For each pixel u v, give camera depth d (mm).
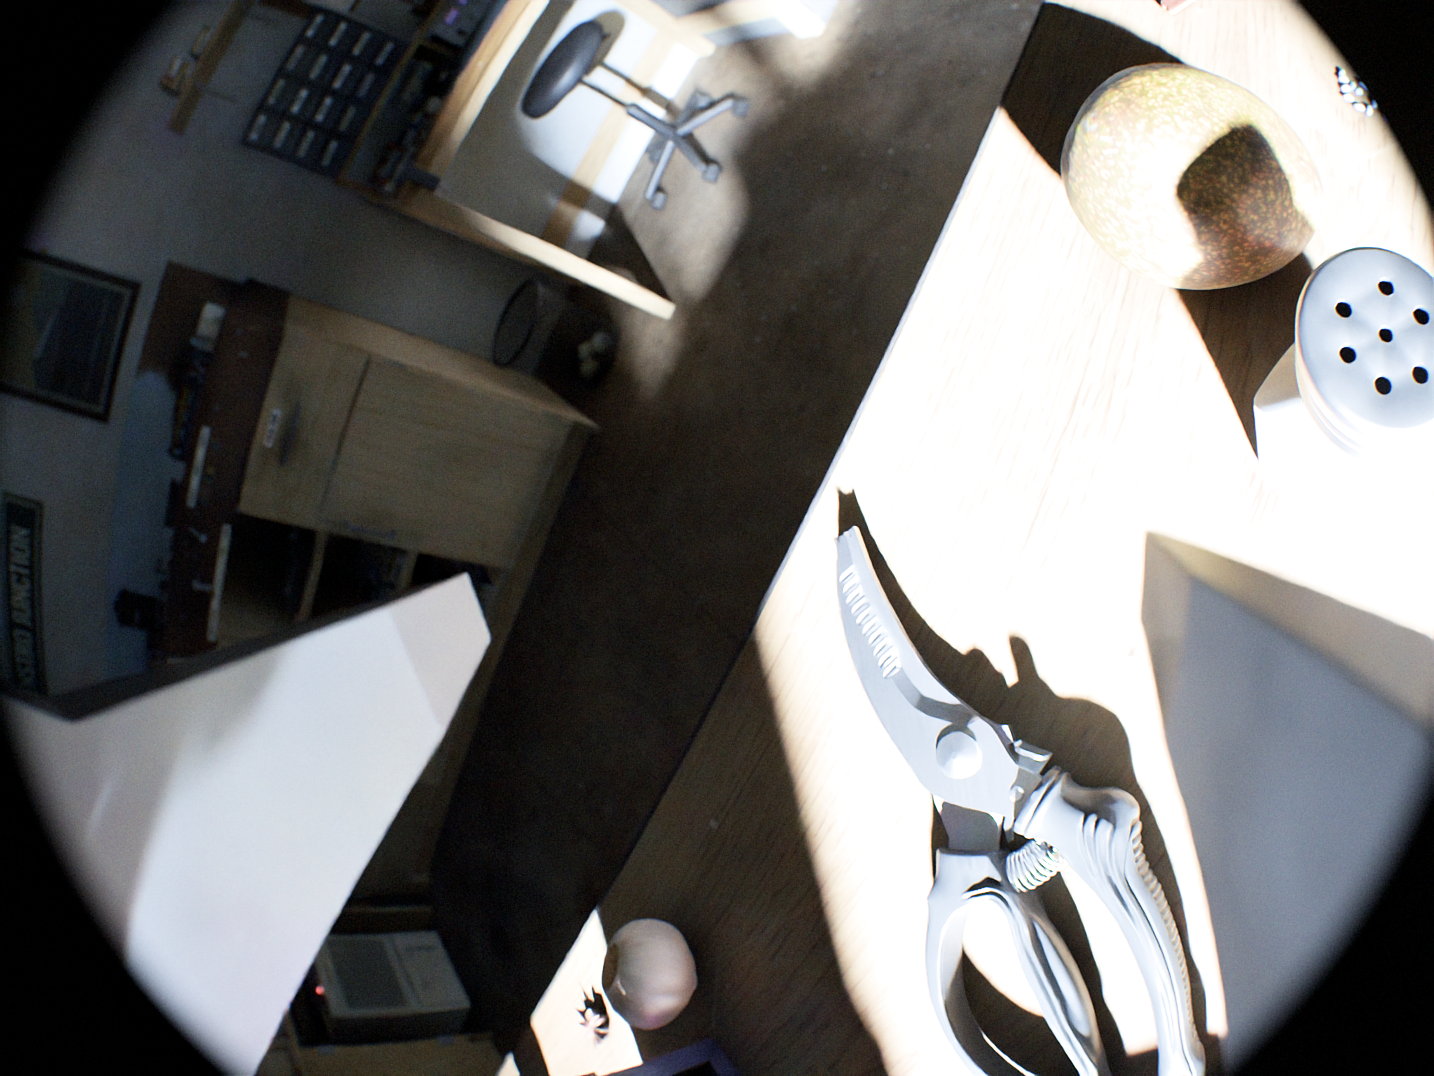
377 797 66
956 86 1188
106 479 1440
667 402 1646
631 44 1894
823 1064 209
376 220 1717
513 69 1728
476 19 1316
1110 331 205
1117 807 158
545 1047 339
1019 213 239
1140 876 145
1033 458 219
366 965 1657
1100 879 151
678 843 298
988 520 228
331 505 1447
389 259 1798
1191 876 144
